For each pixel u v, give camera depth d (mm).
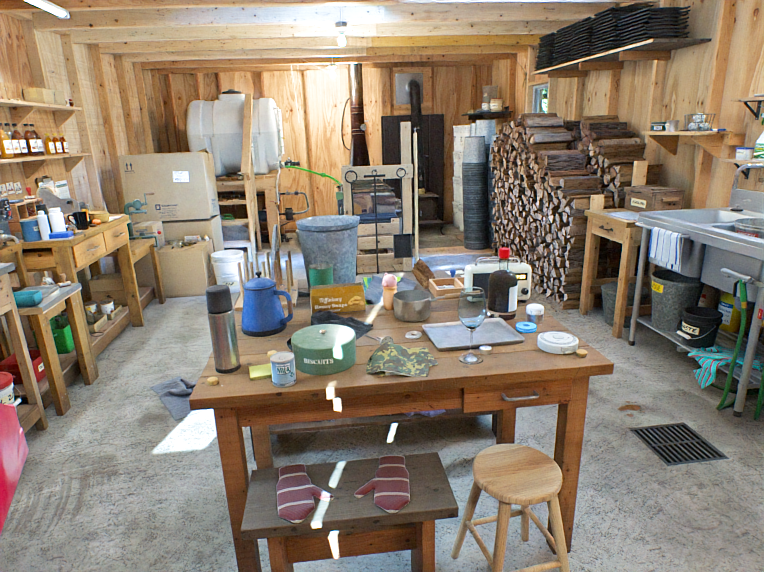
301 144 7462
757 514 1895
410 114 7421
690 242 2790
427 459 1581
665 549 1758
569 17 4279
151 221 4852
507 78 7036
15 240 2672
